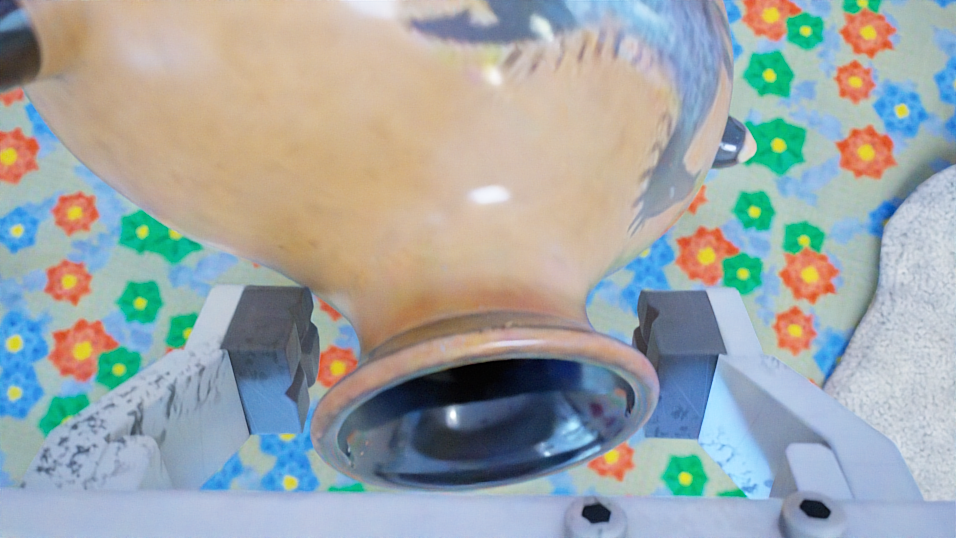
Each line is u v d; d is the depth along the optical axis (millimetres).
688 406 117
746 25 286
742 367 108
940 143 281
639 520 79
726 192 275
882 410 254
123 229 266
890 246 266
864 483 91
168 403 105
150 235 266
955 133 281
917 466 251
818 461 94
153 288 263
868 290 270
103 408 102
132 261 264
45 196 267
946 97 284
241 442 121
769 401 104
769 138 279
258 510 80
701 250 271
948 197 261
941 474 251
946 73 285
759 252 271
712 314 118
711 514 79
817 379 264
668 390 115
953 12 290
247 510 80
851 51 286
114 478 92
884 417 254
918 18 289
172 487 102
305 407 124
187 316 262
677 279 269
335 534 77
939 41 288
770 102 281
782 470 96
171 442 107
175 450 109
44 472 93
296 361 118
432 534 77
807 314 268
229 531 77
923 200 264
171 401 105
